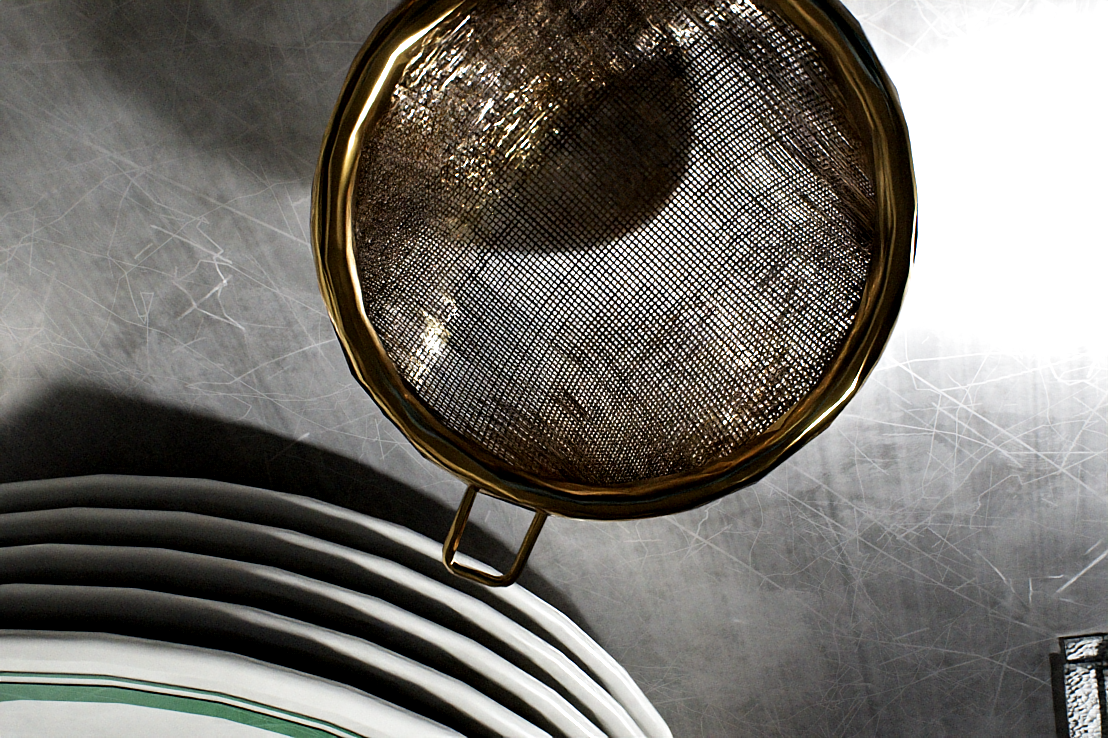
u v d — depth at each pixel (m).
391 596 0.216
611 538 0.242
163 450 0.239
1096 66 0.170
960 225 0.187
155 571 0.201
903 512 0.228
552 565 0.249
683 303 0.202
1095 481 0.218
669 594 0.251
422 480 0.237
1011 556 0.232
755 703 0.271
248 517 0.221
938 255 0.191
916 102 0.175
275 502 0.218
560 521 0.241
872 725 0.271
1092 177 0.180
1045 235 0.187
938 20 0.168
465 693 0.199
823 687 0.265
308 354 0.219
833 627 0.252
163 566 0.200
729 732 0.279
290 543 0.209
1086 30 0.167
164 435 0.236
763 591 0.247
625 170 0.187
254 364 0.222
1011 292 0.194
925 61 0.171
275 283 0.209
